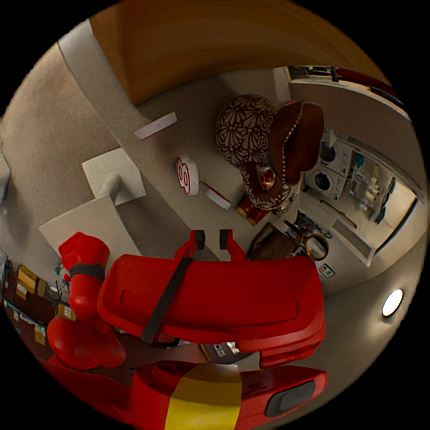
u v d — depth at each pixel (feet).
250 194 0.559
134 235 4.223
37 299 2.099
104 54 0.189
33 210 1.824
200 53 0.170
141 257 0.399
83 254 0.927
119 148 2.688
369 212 4.440
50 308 2.692
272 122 0.361
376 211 3.439
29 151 1.115
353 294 4.272
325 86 0.405
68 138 1.834
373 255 2.904
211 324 0.240
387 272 1.732
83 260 0.895
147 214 4.066
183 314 0.263
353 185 5.269
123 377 2.966
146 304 0.284
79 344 0.268
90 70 0.218
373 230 3.799
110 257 1.381
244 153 0.549
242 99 0.458
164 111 0.524
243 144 0.515
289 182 0.474
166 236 4.883
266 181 0.922
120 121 0.456
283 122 0.321
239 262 0.352
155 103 0.483
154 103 0.481
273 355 0.174
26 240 1.793
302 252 9.793
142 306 0.279
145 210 3.963
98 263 1.015
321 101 0.532
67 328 0.284
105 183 2.326
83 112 1.735
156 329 0.202
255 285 0.292
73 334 0.285
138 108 0.462
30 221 1.817
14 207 1.151
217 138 0.585
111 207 1.116
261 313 0.241
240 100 0.460
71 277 0.748
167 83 0.348
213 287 0.305
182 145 0.661
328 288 8.722
